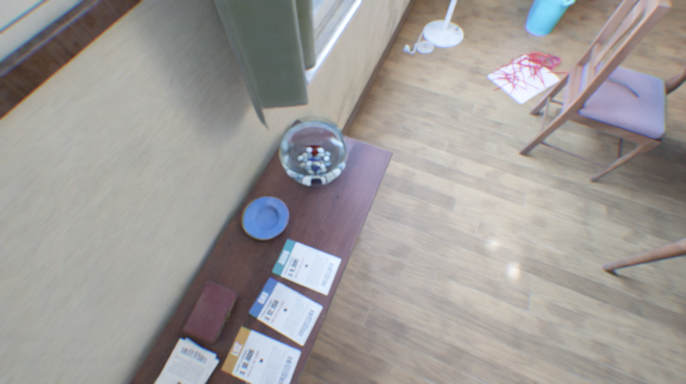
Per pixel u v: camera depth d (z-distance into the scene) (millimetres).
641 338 1456
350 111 1958
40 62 349
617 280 1580
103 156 488
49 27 355
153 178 603
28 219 418
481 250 1658
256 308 798
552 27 2403
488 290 1563
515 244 1672
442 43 2403
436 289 1567
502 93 2180
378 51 2094
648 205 1772
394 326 1489
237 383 723
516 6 2640
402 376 1393
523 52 2376
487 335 1468
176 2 511
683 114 2078
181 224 739
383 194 1819
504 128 2037
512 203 1785
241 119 819
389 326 1489
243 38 588
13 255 417
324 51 1131
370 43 1812
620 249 1654
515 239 1685
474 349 1441
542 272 1602
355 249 1667
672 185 1830
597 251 1650
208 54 621
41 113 388
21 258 428
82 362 602
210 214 845
